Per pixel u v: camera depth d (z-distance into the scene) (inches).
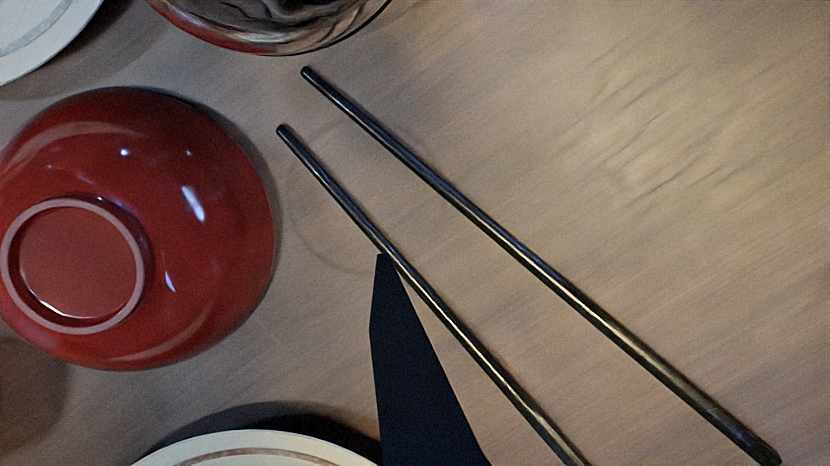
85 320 12.48
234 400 14.65
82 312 12.47
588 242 13.49
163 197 12.22
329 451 13.86
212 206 12.60
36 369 14.82
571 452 14.02
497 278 13.75
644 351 13.52
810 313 13.43
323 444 13.82
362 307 14.07
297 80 13.32
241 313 13.69
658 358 13.57
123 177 12.13
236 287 13.14
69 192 12.09
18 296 12.28
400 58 13.11
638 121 13.00
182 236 12.30
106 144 12.30
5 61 12.92
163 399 14.75
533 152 13.25
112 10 13.34
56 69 13.63
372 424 14.52
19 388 14.92
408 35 13.02
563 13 12.75
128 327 12.51
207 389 14.64
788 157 12.94
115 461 15.08
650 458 14.20
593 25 12.75
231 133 13.61
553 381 14.06
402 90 13.21
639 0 12.62
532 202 13.42
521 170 13.33
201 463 14.20
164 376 14.66
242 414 14.69
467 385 14.21
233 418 14.72
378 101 13.28
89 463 15.13
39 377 14.85
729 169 13.05
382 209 13.67
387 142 13.21
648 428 14.09
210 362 14.53
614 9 12.68
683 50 12.72
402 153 13.23
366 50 13.12
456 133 13.29
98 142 12.31
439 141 13.34
